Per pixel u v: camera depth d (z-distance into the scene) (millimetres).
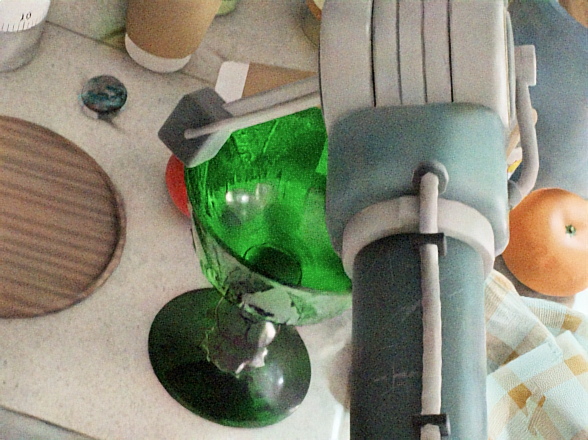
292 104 622
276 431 809
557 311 895
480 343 517
